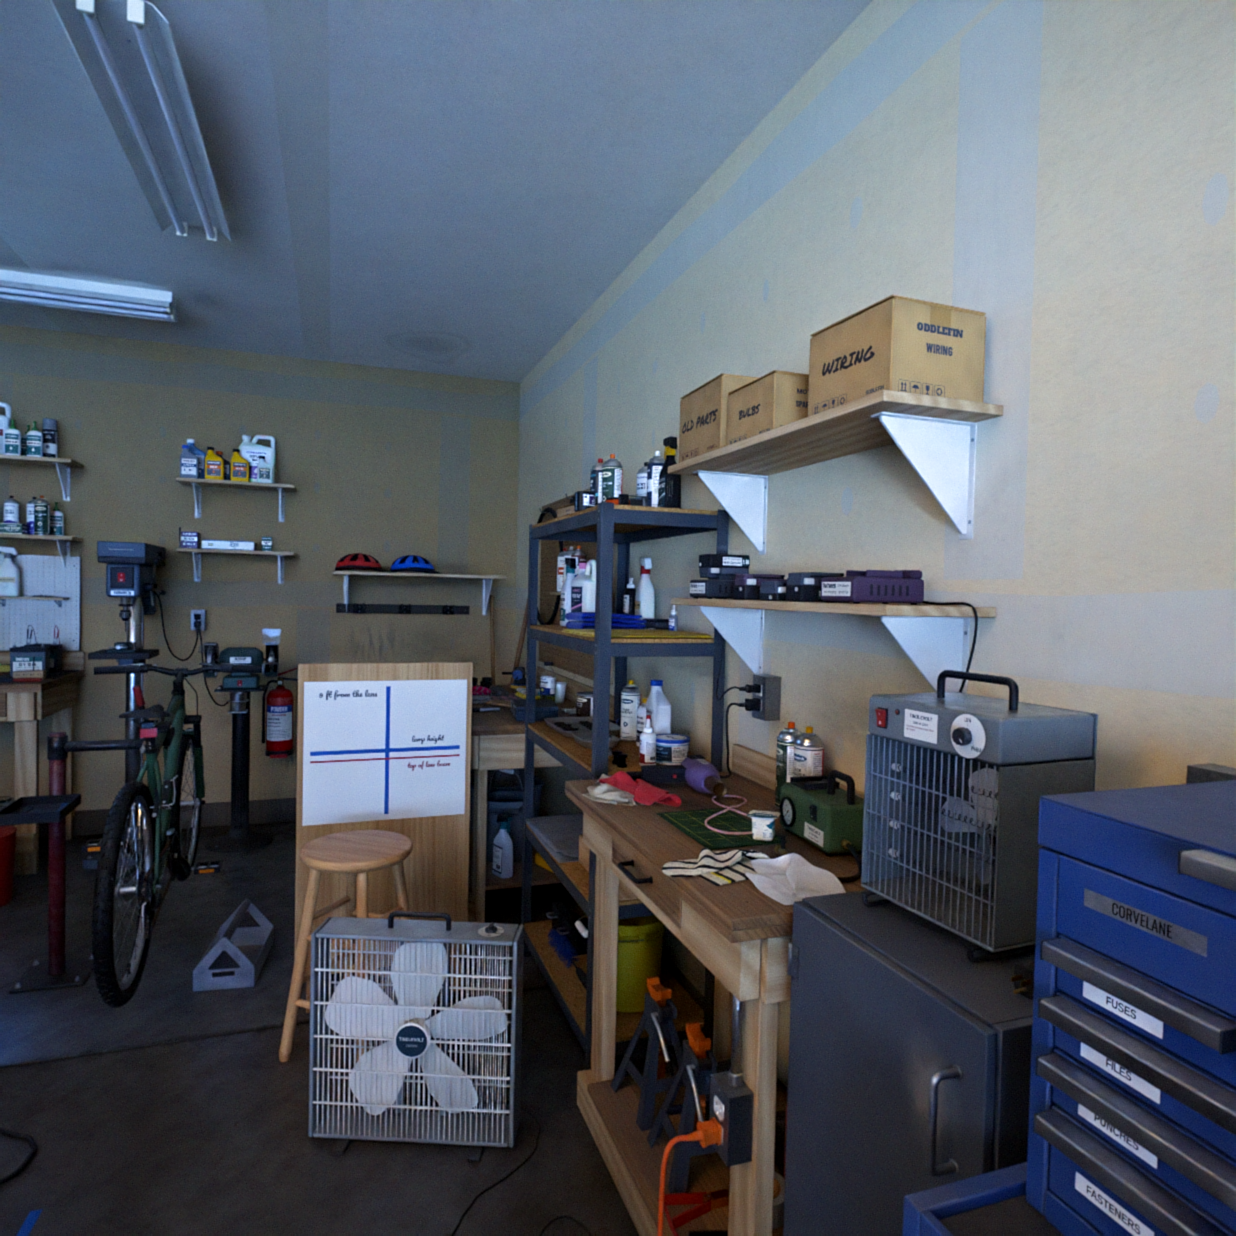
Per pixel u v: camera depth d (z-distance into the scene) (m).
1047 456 1.344
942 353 1.412
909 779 1.278
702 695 2.578
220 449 4.610
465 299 3.715
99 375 4.398
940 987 0.975
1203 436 1.103
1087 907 0.734
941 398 1.383
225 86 2.168
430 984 2.011
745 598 1.867
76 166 2.605
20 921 3.308
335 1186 1.888
